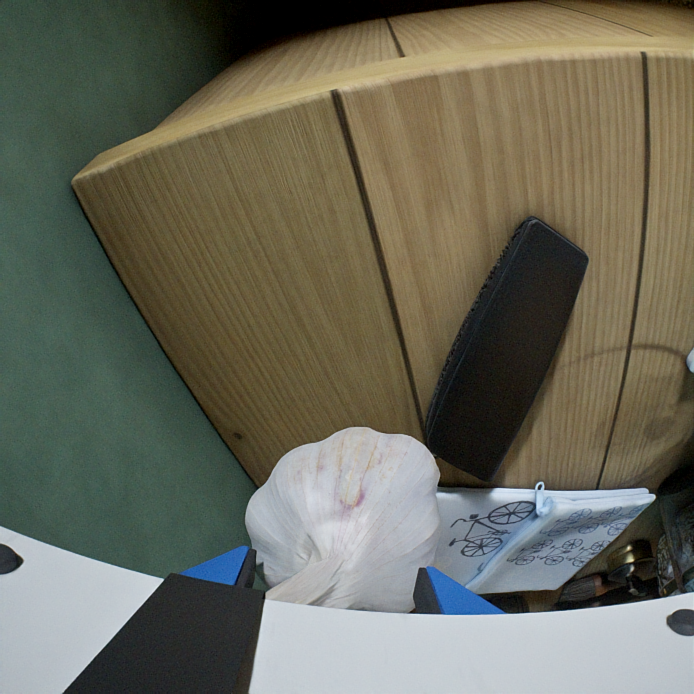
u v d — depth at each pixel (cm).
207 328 23.6
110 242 20.4
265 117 16.8
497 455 27.1
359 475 11.7
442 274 21.3
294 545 11.4
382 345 24.1
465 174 18.1
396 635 5.4
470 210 19.2
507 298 20.1
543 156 17.4
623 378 25.3
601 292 21.5
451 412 24.6
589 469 31.4
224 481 29.1
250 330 23.7
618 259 20.3
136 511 20.0
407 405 26.9
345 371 25.3
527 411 24.6
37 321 16.1
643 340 23.4
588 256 20.3
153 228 19.9
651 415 27.6
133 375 22.1
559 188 18.2
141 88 25.3
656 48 13.9
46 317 16.7
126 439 20.6
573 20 26.0
